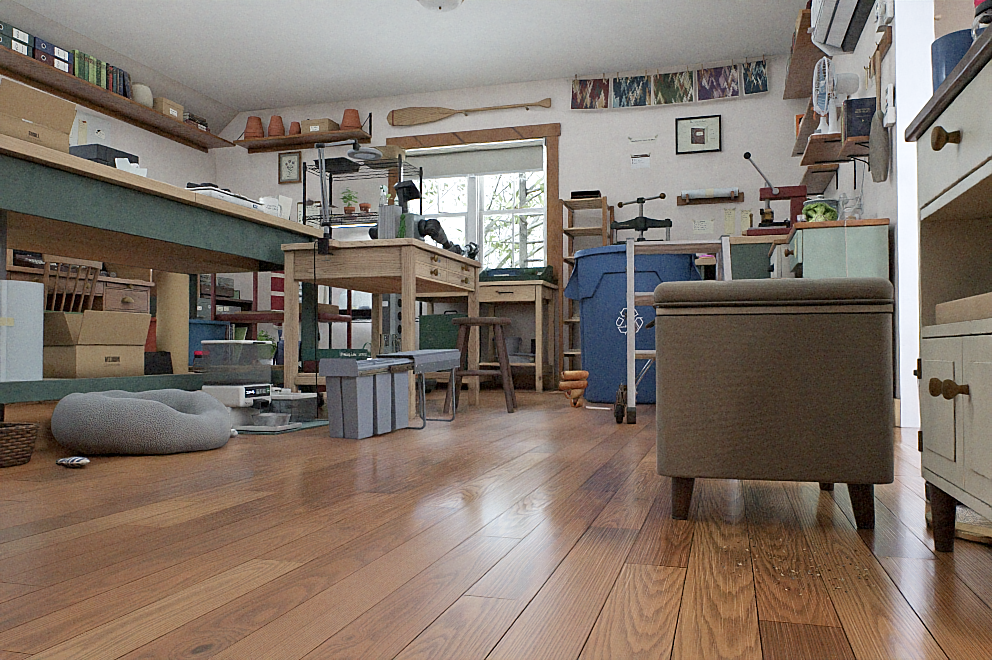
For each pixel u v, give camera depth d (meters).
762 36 5.219
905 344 2.867
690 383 1.263
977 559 1.040
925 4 2.872
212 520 1.289
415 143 6.322
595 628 0.784
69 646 0.738
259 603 0.863
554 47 5.402
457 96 6.248
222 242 3.138
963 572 0.980
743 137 5.599
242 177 6.819
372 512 1.352
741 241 4.057
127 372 2.705
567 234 5.674
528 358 6.029
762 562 1.027
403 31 5.128
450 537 1.169
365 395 2.504
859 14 3.415
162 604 0.860
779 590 0.907
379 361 2.650
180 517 1.314
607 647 0.733
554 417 3.300
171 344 3.012
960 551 1.082
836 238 2.996
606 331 4.154
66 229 2.756
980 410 0.840
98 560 1.043
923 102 2.867
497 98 6.149
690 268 4.225
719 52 5.497
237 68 5.792
